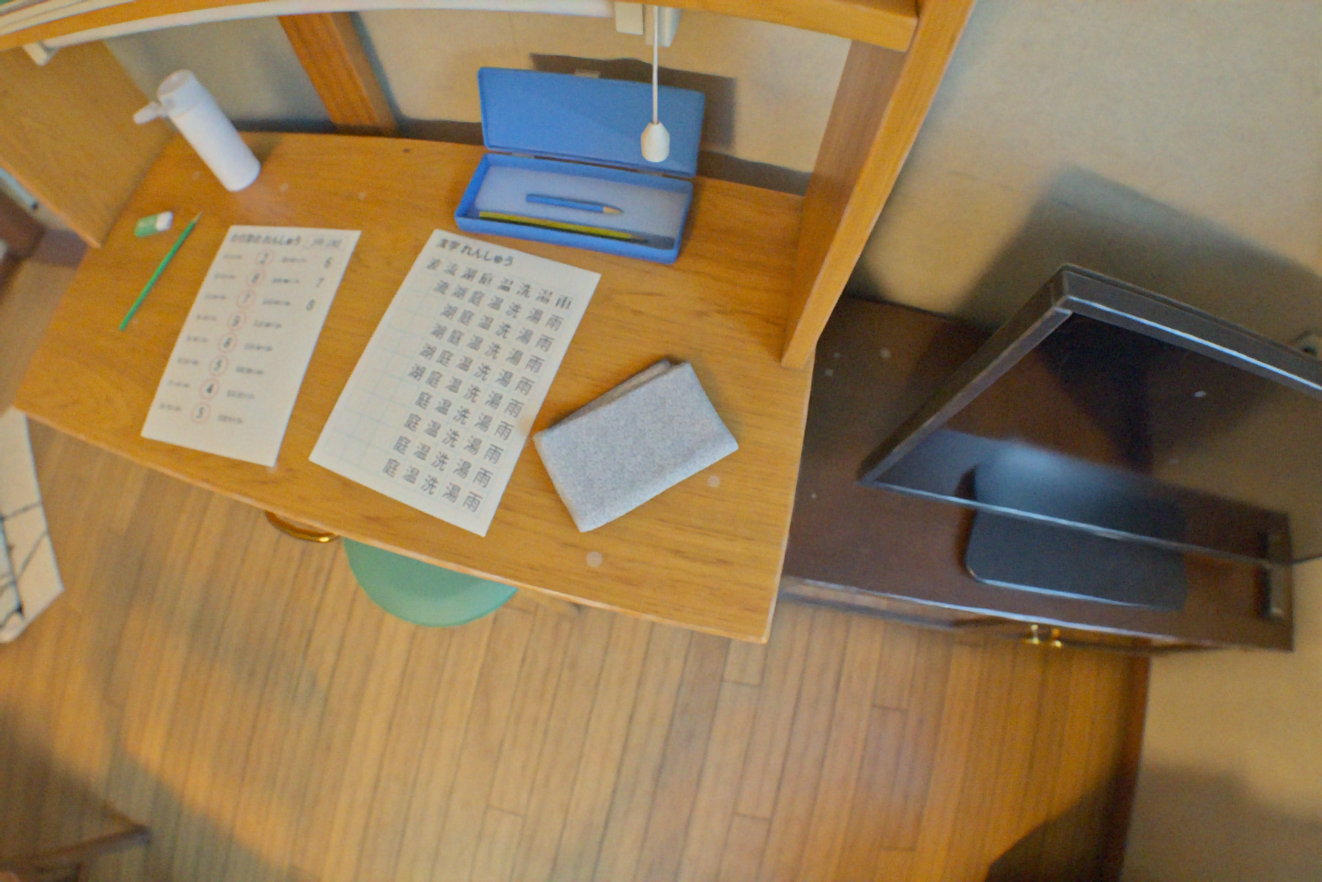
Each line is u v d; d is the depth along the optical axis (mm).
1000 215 650
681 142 550
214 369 530
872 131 282
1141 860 826
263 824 972
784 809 1009
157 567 1154
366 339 540
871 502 749
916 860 961
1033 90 483
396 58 625
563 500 476
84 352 542
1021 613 695
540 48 587
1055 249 669
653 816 1007
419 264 566
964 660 1098
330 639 1115
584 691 1091
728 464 498
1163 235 580
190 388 523
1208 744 785
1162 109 440
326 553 1176
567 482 479
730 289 555
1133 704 1022
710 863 974
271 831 968
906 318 841
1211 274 600
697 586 464
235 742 1030
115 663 1070
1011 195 615
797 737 1057
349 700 1073
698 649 1118
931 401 501
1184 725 863
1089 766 1004
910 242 743
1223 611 679
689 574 467
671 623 456
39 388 527
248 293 560
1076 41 419
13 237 1410
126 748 1003
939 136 574
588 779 1032
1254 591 686
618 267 564
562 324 541
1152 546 703
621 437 494
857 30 222
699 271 562
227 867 931
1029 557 704
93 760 984
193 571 1154
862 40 226
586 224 577
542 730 1064
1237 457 407
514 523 481
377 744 1045
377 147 627
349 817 990
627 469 484
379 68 642
